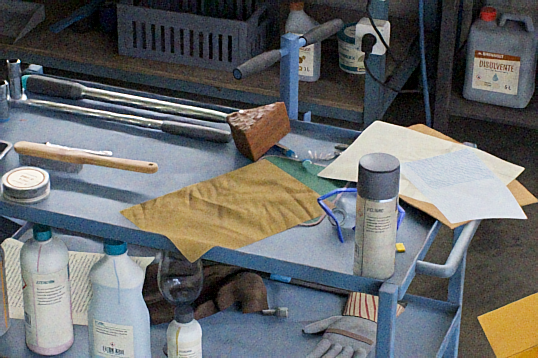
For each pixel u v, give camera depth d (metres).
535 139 4.663
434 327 2.863
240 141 2.724
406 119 4.772
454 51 4.816
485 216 2.542
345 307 2.894
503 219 4.257
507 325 3.352
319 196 2.619
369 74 4.222
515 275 4.014
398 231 2.530
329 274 2.399
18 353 2.784
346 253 2.471
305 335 2.838
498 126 4.735
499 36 4.366
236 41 4.472
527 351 3.349
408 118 4.778
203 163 2.724
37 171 2.636
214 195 2.625
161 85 4.569
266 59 3.310
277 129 2.748
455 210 2.548
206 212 2.576
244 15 4.834
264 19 4.602
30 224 3.159
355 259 2.405
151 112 2.893
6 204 2.571
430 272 2.414
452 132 4.699
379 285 2.374
